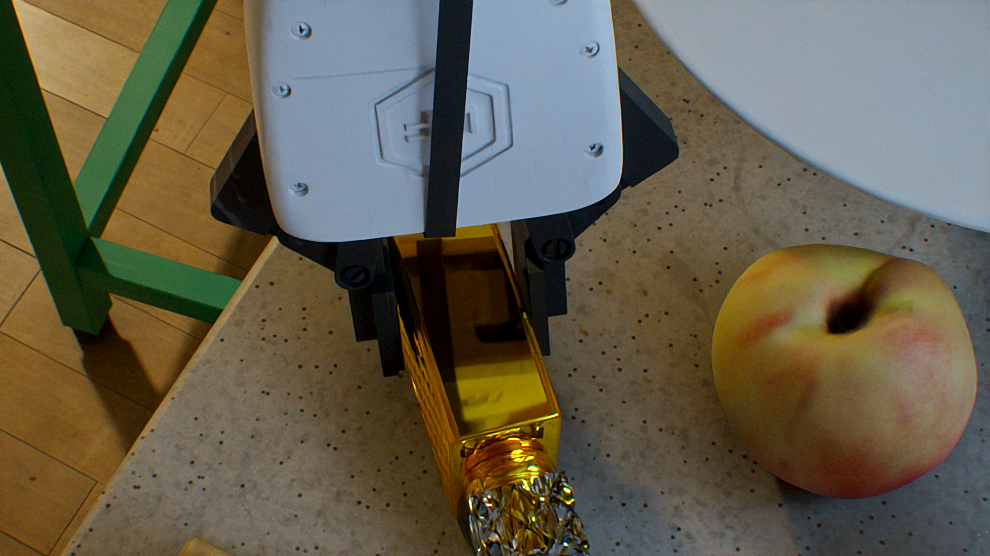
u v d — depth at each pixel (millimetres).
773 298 586
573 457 635
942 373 575
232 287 1482
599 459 635
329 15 494
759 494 628
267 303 663
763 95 592
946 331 581
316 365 652
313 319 660
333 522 624
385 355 602
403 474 632
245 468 633
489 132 527
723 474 632
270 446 637
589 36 510
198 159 1702
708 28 605
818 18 608
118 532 622
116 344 1612
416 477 632
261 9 496
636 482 631
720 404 644
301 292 665
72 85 1742
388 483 631
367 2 492
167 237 1663
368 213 543
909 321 575
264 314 661
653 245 674
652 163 571
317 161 528
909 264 592
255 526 623
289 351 654
